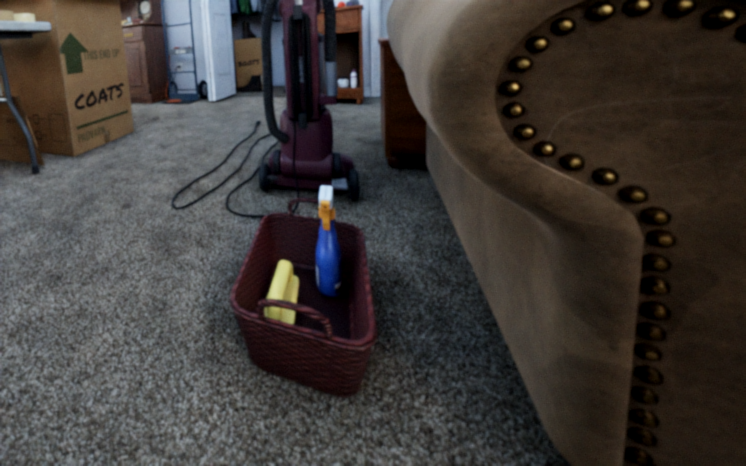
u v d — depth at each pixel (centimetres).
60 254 90.0
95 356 59.3
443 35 35.2
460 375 50.4
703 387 28.1
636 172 28.1
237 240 89.7
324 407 47.5
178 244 90.1
